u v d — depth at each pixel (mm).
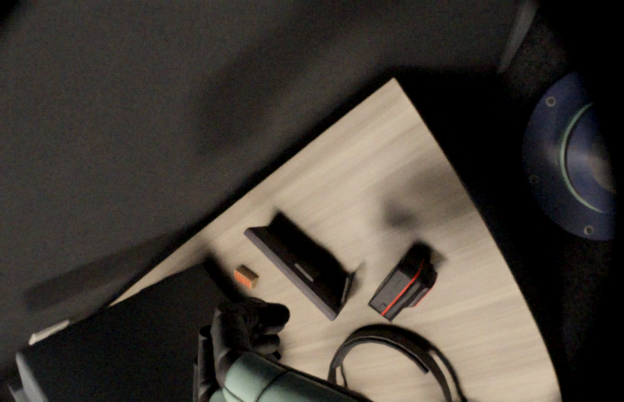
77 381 291
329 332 402
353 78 274
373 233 333
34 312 438
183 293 436
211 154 263
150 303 398
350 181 332
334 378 389
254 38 149
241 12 127
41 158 140
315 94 263
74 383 289
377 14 186
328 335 404
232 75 170
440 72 428
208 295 458
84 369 303
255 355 101
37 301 388
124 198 247
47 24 82
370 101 299
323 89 262
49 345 298
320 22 165
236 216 443
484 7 261
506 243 421
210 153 260
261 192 405
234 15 127
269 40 157
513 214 843
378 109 297
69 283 401
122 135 165
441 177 280
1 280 246
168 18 109
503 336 280
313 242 380
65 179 170
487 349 292
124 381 318
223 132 235
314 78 231
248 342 116
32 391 278
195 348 392
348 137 321
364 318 366
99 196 217
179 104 168
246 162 339
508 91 771
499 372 289
